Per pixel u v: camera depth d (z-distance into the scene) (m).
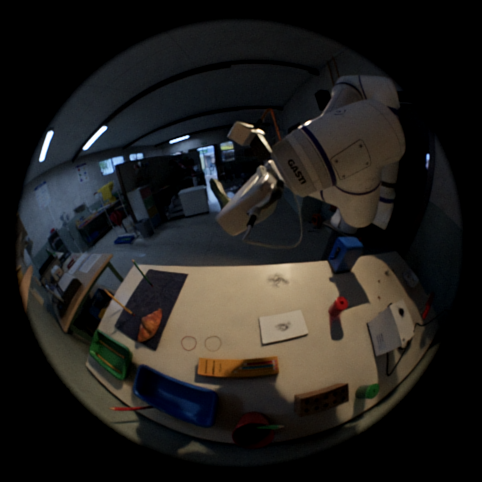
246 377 0.200
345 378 0.132
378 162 0.080
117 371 0.141
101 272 0.578
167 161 3.423
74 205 1.695
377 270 0.367
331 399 0.087
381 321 0.171
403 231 1.669
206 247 1.863
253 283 0.429
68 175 1.171
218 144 6.020
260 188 0.133
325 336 0.248
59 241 1.218
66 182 1.175
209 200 3.694
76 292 0.345
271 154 0.155
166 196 3.012
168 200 3.084
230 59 0.603
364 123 0.057
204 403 0.138
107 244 2.327
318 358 0.206
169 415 0.089
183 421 0.084
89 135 0.940
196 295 0.404
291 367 0.205
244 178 4.773
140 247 2.035
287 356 0.231
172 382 0.173
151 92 0.959
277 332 0.283
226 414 0.118
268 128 5.220
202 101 2.042
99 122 0.831
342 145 0.088
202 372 0.200
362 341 0.193
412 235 0.417
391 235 1.625
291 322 0.299
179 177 4.065
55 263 0.468
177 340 0.277
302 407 0.095
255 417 0.092
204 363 0.219
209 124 4.305
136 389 0.114
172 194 3.085
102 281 1.344
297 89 1.386
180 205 2.869
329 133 0.089
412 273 0.255
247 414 0.111
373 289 0.309
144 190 2.134
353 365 0.151
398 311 0.135
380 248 1.410
